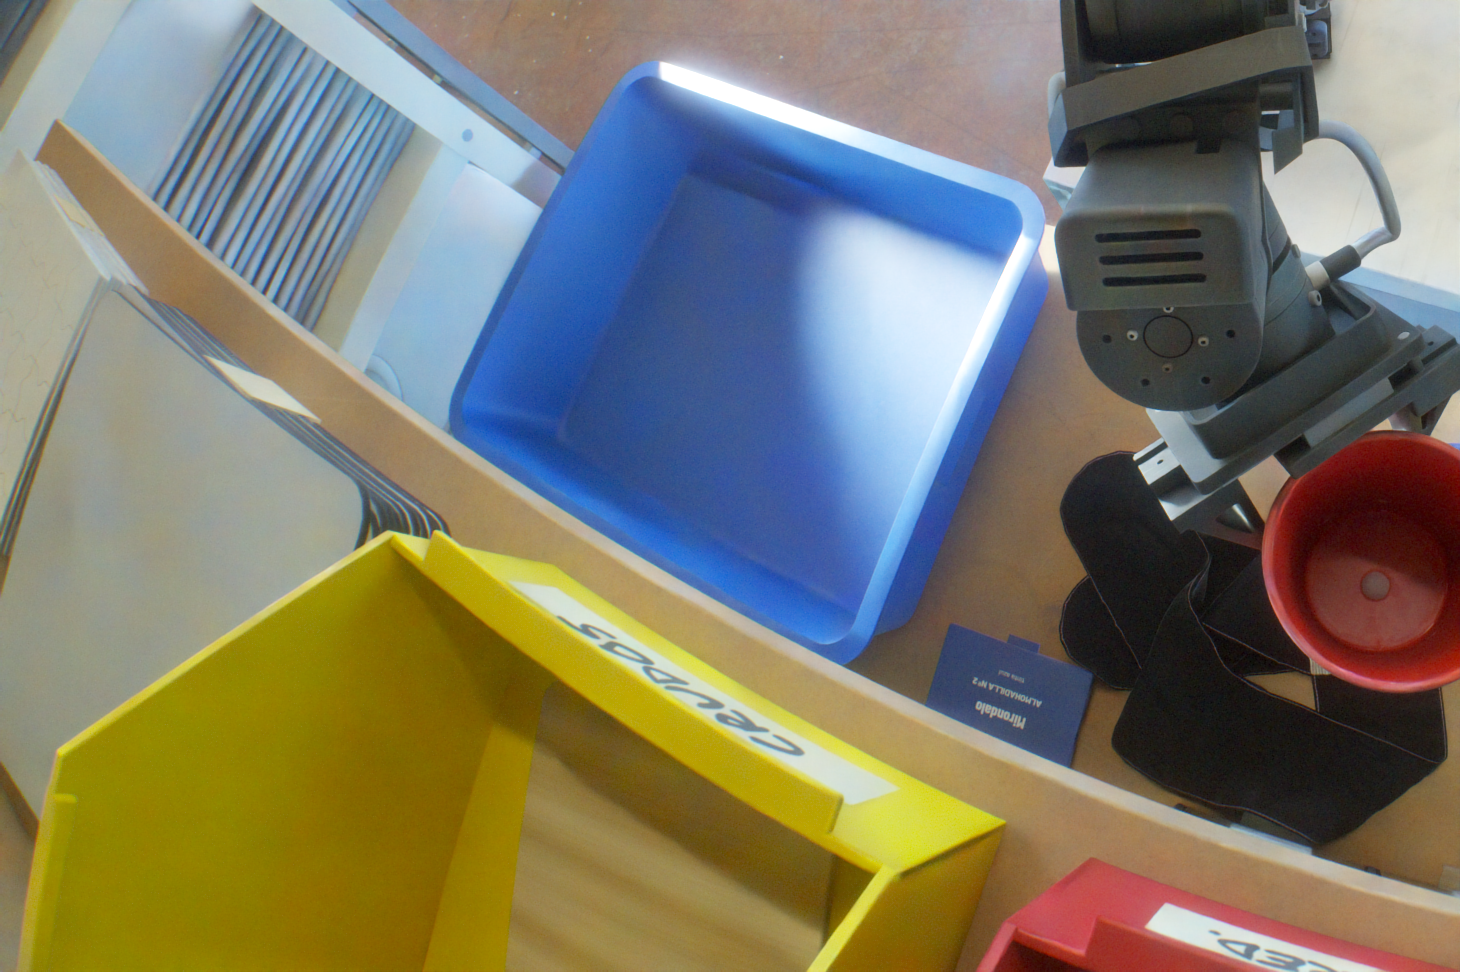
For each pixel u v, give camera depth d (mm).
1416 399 398
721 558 632
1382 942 192
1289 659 659
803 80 1878
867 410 720
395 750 160
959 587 676
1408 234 899
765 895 182
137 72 415
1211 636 653
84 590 161
